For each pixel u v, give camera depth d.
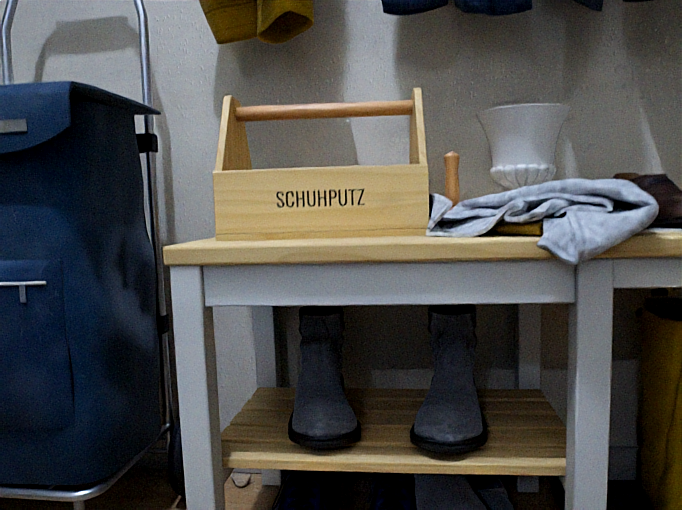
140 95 0.959
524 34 0.875
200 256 0.594
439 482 0.721
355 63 0.911
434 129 0.907
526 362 0.874
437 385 0.728
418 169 0.640
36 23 0.969
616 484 0.877
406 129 0.912
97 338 0.686
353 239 0.618
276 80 0.929
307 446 0.661
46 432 0.678
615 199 0.586
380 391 0.881
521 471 0.620
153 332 0.830
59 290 0.661
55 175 0.661
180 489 0.864
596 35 0.862
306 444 0.661
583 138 0.881
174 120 0.957
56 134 0.621
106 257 0.709
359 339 0.958
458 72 0.893
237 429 0.745
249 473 0.995
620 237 0.515
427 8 0.833
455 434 0.637
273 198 0.652
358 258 0.574
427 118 0.906
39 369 0.660
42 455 0.685
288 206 0.651
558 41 0.870
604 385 0.560
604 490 0.571
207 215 0.967
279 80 0.928
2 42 0.881
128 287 0.765
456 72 0.893
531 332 0.869
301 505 0.755
